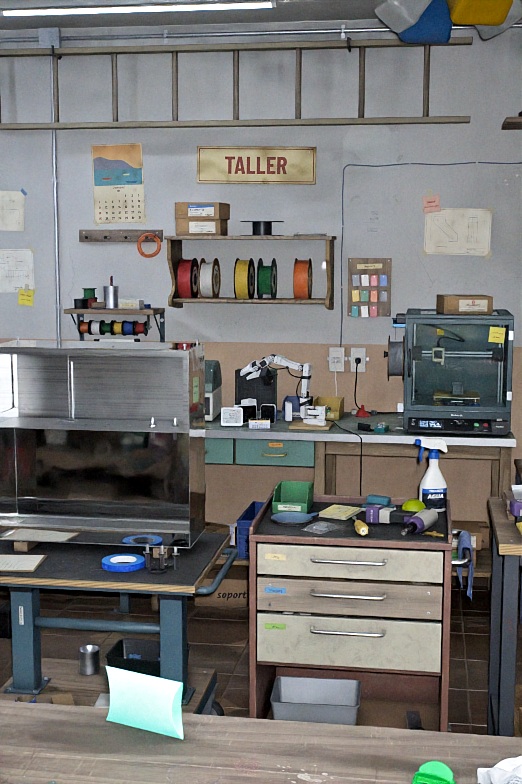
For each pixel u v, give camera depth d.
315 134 4.924
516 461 4.909
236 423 4.625
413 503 3.145
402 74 4.829
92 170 5.104
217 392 4.876
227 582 4.776
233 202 5.025
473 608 4.774
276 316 5.066
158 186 5.070
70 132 5.100
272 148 4.955
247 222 5.027
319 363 5.064
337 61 4.865
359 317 5.006
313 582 2.990
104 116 5.064
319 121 4.816
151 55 4.992
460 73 4.789
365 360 4.990
